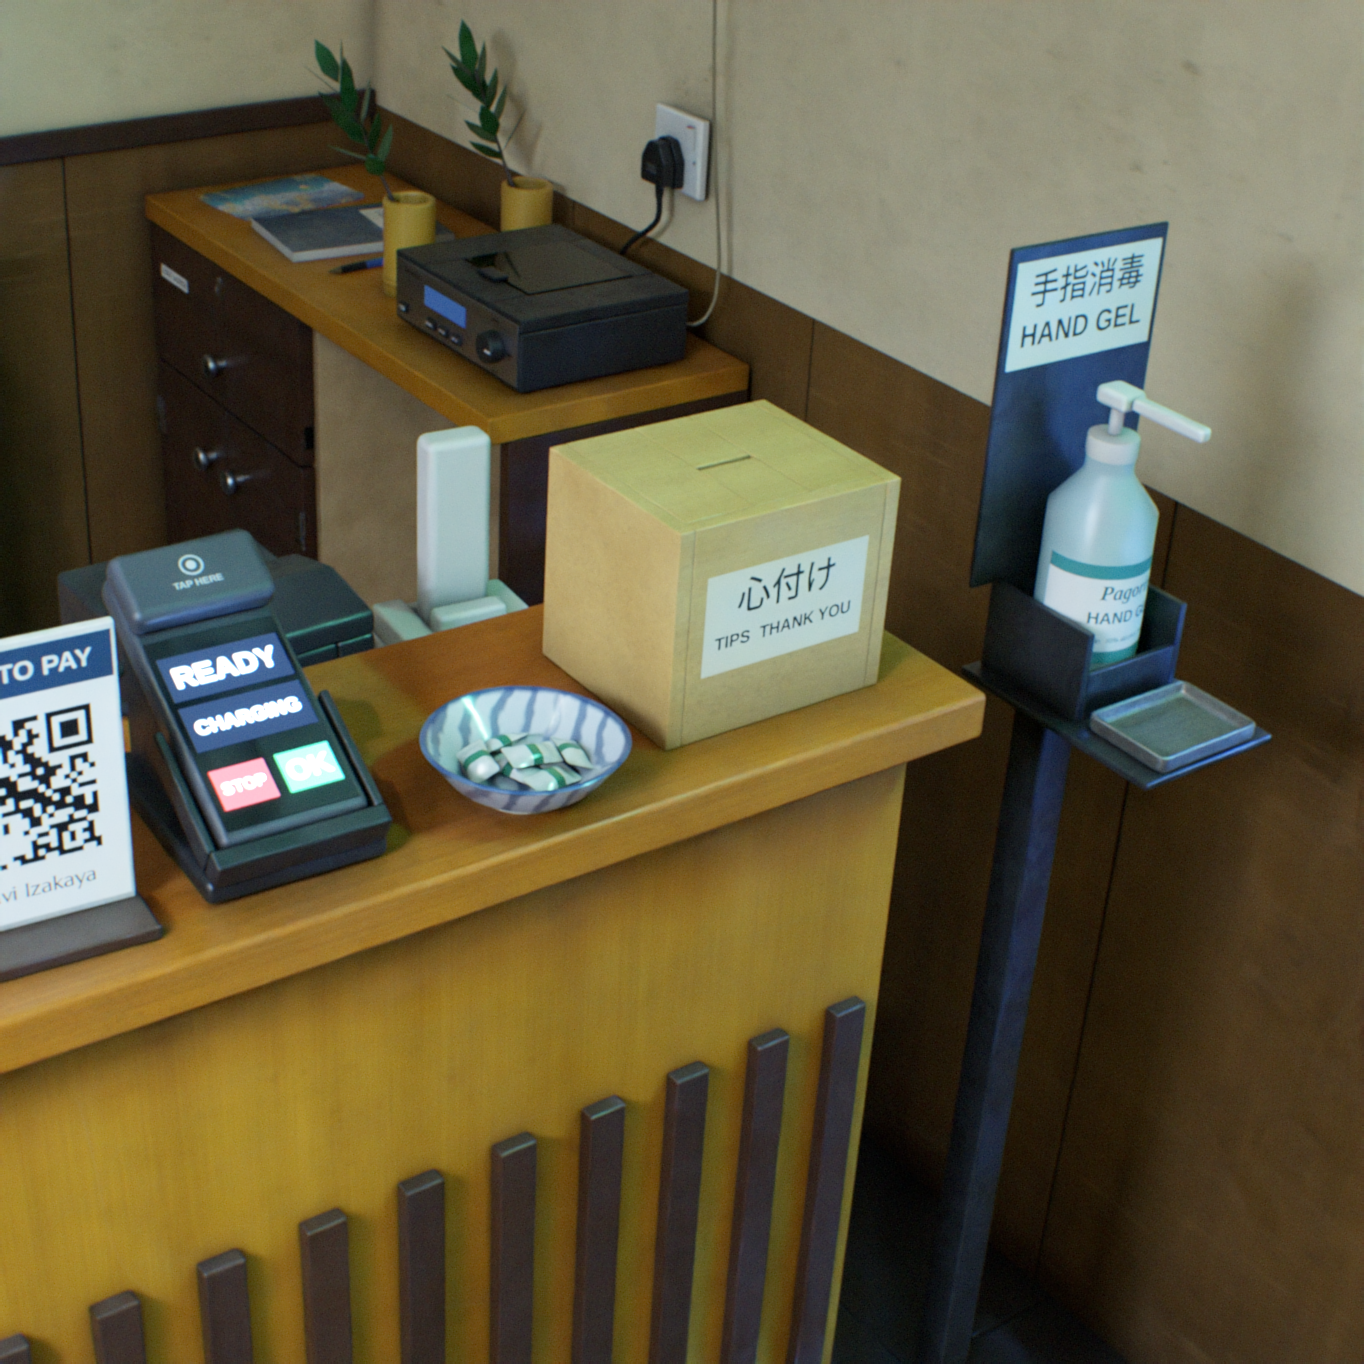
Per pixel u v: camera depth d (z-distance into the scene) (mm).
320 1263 1198
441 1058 1203
